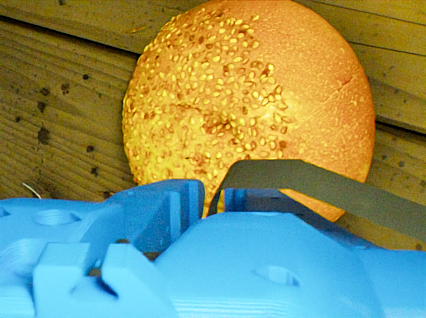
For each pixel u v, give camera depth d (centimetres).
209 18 21.2
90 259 10.1
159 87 21.5
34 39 30.9
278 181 11.0
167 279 8.3
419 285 9.4
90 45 28.9
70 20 29.1
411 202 11.2
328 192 10.8
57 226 9.9
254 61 19.7
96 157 28.8
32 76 31.2
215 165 20.4
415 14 19.6
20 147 32.2
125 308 7.9
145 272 8.0
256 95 19.5
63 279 7.9
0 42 32.5
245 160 12.0
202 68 20.5
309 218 13.5
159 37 22.7
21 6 31.2
